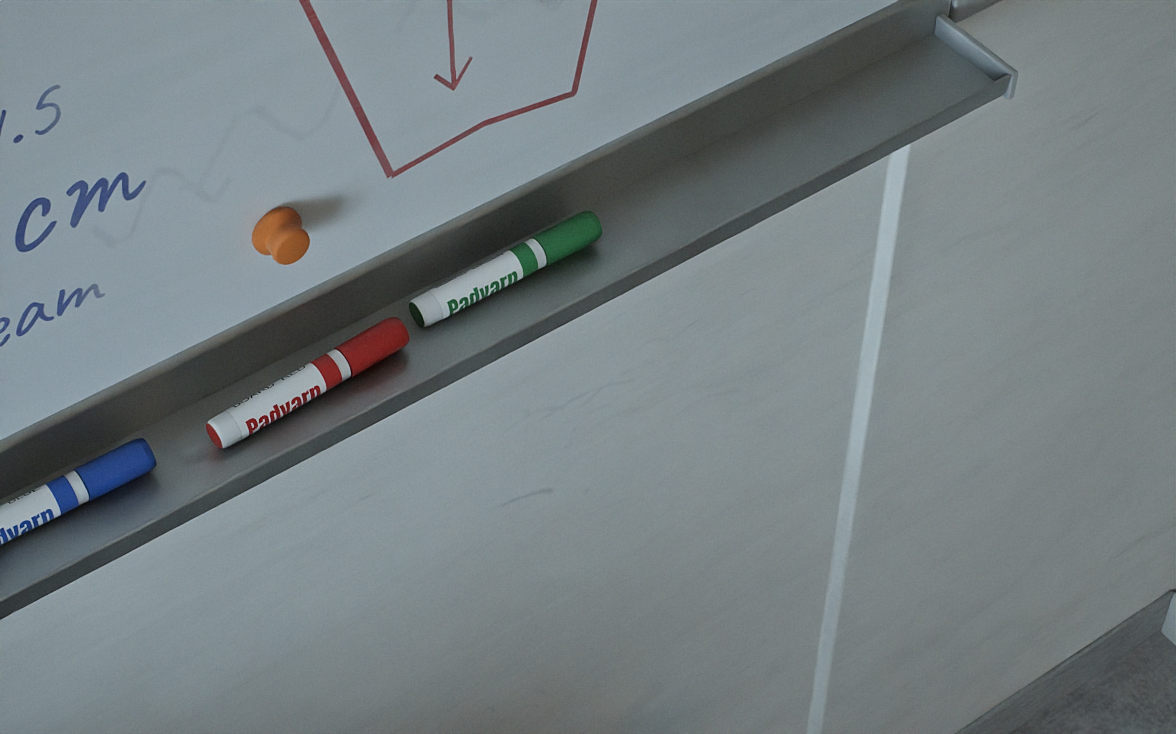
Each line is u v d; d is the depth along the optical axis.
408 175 1.320
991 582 2.227
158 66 1.155
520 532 1.689
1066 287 1.942
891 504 1.993
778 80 1.472
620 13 1.346
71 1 1.097
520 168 1.377
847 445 1.912
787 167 1.456
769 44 1.451
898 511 2.010
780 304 1.714
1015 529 2.184
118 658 1.489
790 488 1.898
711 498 1.829
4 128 1.119
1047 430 2.093
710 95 1.444
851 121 1.486
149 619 1.484
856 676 2.170
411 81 1.273
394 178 1.314
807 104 1.496
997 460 2.068
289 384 1.304
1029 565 2.257
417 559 1.629
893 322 1.801
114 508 1.268
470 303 1.364
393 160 1.304
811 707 2.187
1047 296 1.932
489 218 1.380
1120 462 2.238
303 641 1.605
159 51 1.149
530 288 1.383
